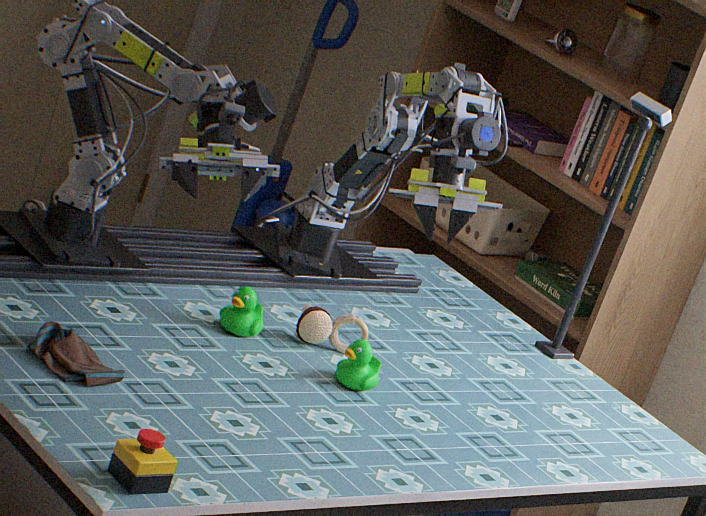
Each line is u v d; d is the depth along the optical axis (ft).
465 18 15.209
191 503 9.159
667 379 14.884
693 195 14.057
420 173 11.178
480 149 10.983
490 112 11.169
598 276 15.214
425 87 11.350
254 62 18.001
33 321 10.373
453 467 10.660
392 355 11.851
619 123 14.091
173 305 11.299
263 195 16.812
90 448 9.285
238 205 18.244
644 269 14.127
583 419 12.050
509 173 15.799
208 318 11.314
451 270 13.769
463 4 14.867
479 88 11.226
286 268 12.206
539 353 12.857
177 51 17.767
